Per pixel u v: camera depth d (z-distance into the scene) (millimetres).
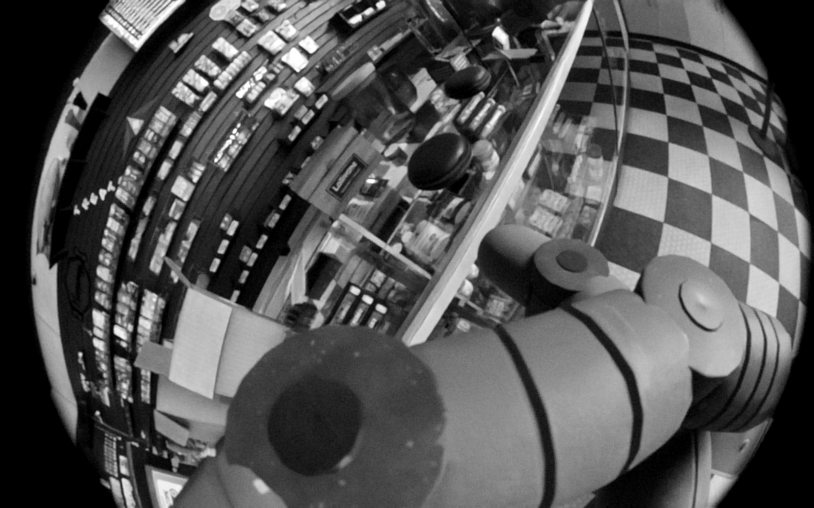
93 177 466
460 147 229
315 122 1526
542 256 84
